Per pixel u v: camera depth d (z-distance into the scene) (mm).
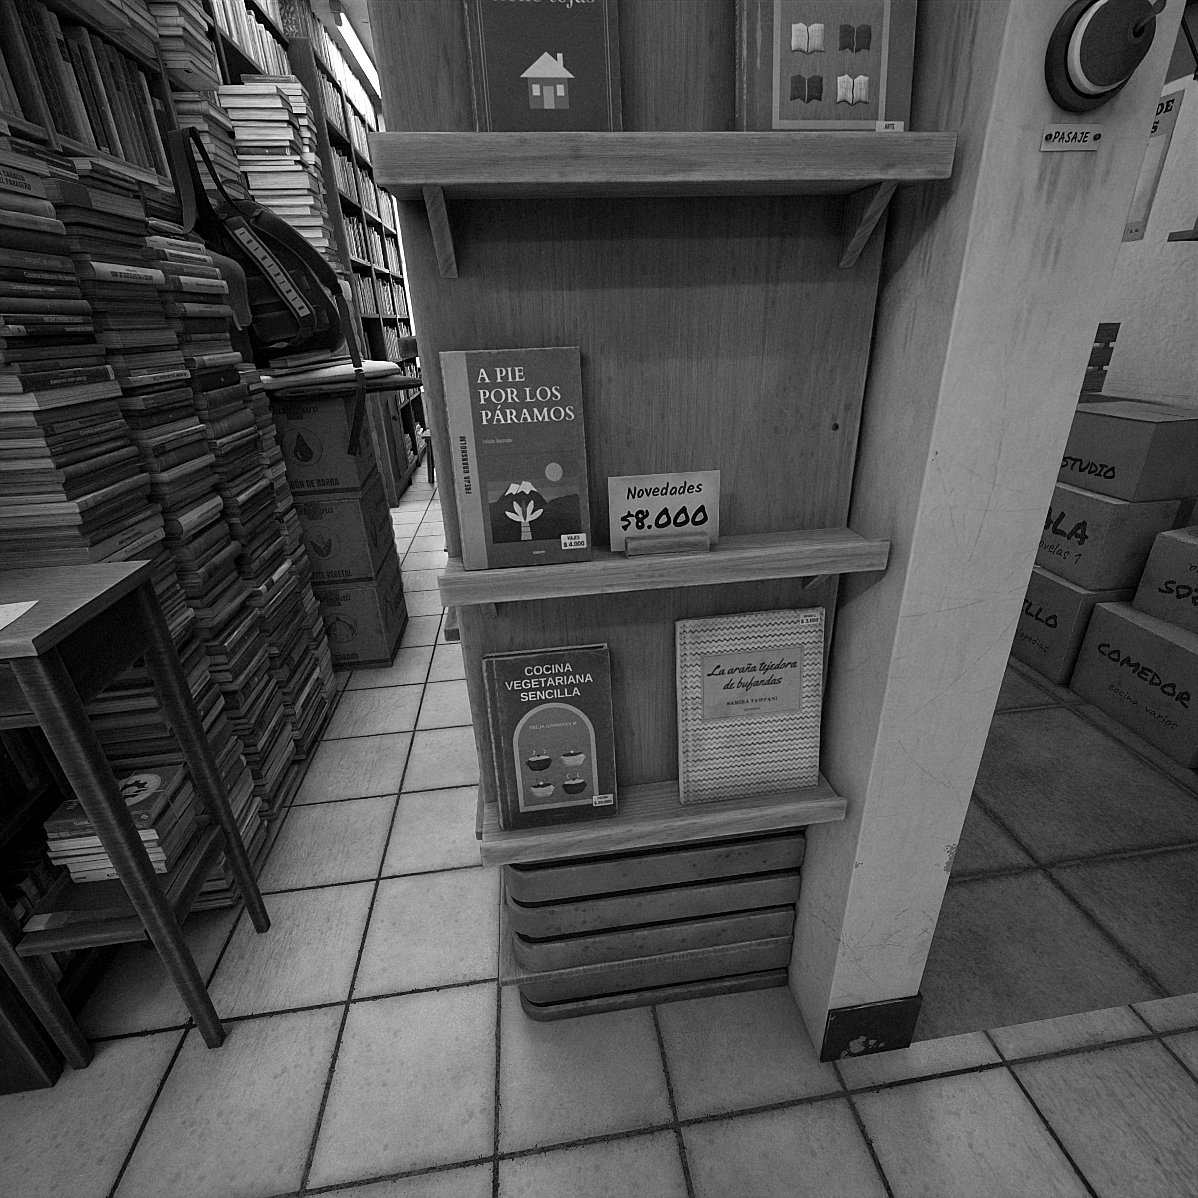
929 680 747
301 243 1838
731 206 618
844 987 976
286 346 1930
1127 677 1817
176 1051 1093
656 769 896
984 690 766
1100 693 1911
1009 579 704
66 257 1008
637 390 677
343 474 2000
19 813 1035
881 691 755
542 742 798
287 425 1910
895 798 821
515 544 674
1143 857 1407
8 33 1369
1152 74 517
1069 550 1996
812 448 732
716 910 1053
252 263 1844
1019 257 562
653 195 596
